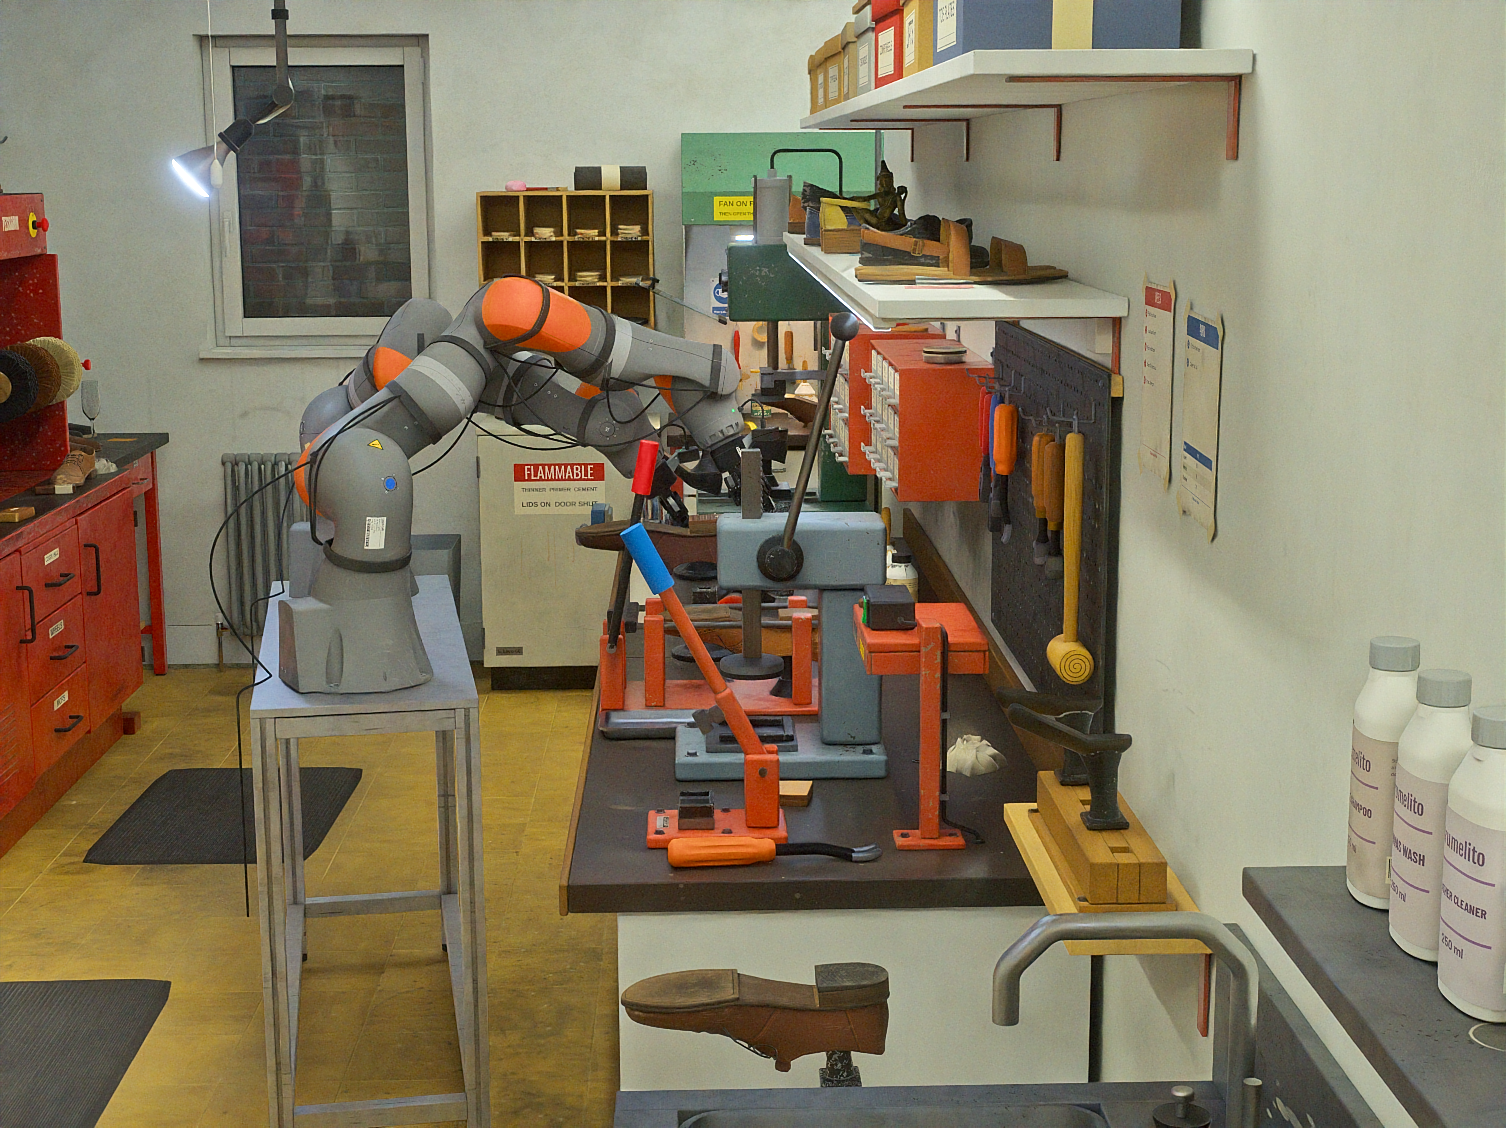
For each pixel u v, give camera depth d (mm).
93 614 6254
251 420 7599
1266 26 1950
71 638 6031
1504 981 1162
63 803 6090
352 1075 4260
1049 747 3062
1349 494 1719
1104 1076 2781
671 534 3871
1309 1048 1784
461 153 7458
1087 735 2324
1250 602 2027
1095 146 2775
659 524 3918
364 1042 4420
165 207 7459
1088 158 2824
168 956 4906
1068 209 2977
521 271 7248
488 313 3859
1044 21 2173
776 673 3177
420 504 7671
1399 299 1593
